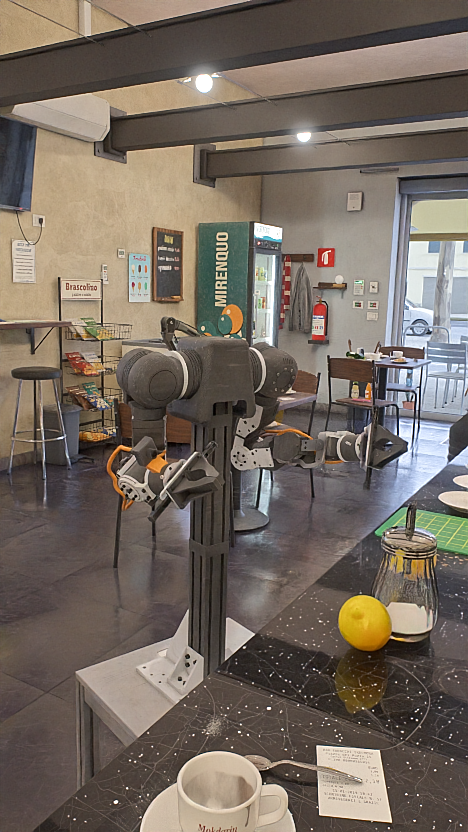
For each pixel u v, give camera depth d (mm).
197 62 3289
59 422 4848
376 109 4254
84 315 5429
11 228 4698
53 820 520
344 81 6770
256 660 753
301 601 900
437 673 737
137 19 5347
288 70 6480
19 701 2181
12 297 4778
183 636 1510
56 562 3281
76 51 3653
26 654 2458
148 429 1291
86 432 5307
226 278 6503
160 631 2650
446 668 748
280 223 7616
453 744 621
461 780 575
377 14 2824
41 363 5090
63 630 2637
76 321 5170
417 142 5496
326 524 3924
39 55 3789
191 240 6597
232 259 6438
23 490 4411
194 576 1450
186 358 1293
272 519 3985
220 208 6979
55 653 2470
